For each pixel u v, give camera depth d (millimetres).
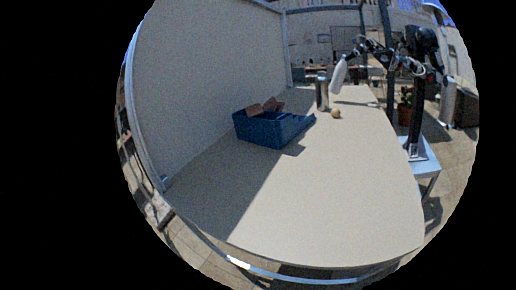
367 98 1101
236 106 883
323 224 294
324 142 624
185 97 538
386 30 1832
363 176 418
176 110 495
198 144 608
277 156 567
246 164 533
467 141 1221
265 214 333
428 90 3156
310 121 790
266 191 409
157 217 721
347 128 710
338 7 4227
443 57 5739
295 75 3140
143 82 322
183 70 513
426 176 669
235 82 865
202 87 630
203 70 626
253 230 286
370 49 9436
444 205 662
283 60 1547
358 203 332
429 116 2354
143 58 296
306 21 5973
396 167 419
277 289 432
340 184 406
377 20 1892
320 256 215
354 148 558
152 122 378
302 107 1045
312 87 1594
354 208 321
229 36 771
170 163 447
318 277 546
